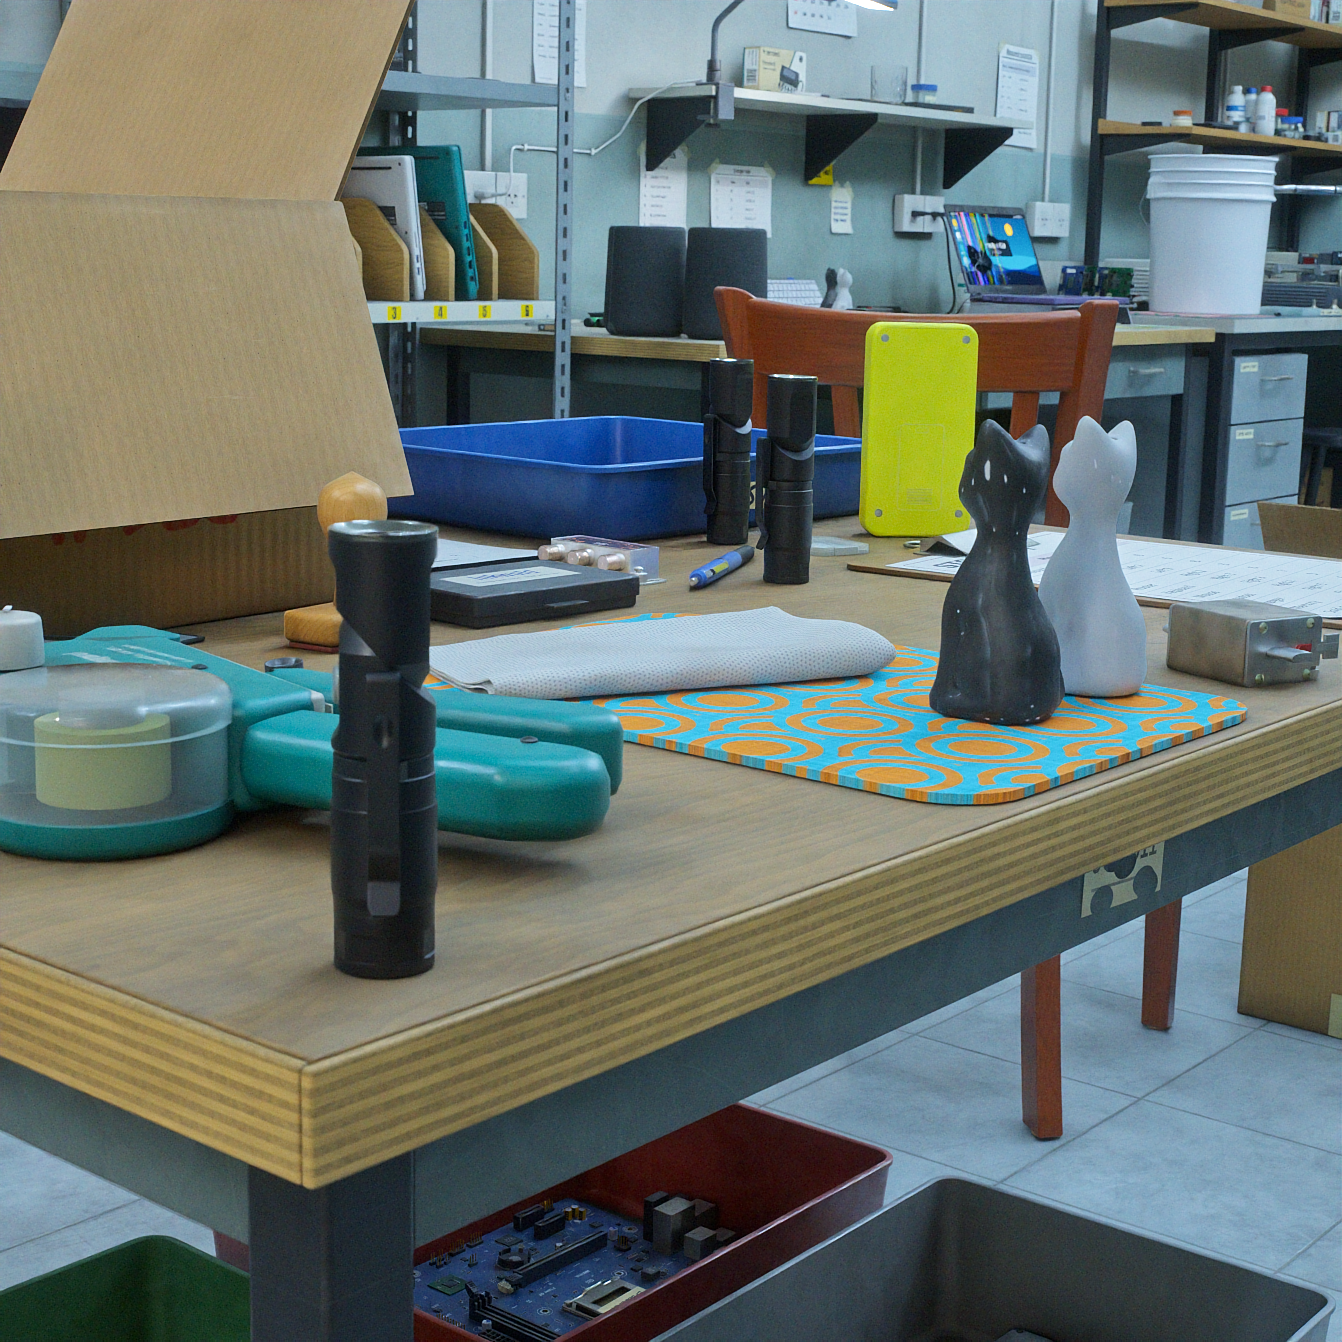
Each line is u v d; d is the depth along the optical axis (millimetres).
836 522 1481
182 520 965
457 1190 592
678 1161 1640
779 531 1201
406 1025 521
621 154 4405
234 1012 526
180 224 994
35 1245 2033
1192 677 969
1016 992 2795
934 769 770
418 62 3952
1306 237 6735
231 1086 512
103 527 928
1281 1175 2251
